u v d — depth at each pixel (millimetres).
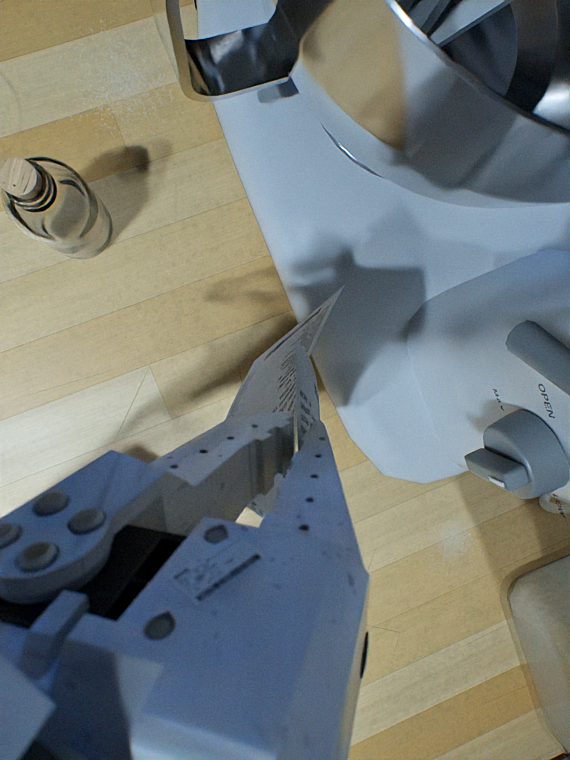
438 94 133
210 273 325
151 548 97
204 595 81
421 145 161
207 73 205
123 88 308
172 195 318
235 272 327
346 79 156
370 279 303
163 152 315
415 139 160
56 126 305
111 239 315
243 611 79
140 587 90
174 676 70
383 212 301
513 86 282
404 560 362
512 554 374
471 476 364
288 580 84
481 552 371
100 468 108
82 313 316
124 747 69
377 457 320
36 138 304
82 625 77
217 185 321
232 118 288
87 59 304
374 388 310
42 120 303
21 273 309
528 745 390
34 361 315
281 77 214
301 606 80
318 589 82
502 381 239
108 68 306
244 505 143
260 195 294
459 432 300
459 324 280
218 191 321
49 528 91
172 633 76
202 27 284
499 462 222
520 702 386
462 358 268
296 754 62
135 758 66
